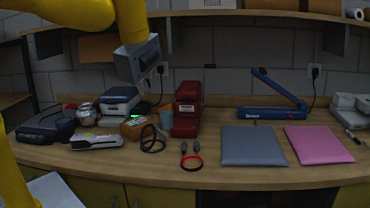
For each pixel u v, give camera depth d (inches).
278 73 46.97
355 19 33.01
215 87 49.94
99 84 53.31
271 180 26.10
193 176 27.79
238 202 43.39
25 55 51.62
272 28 43.87
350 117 37.99
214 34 45.87
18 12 48.91
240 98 49.22
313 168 27.37
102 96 42.77
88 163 30.48
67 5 14.35
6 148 17.08
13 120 62.32
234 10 33.56
